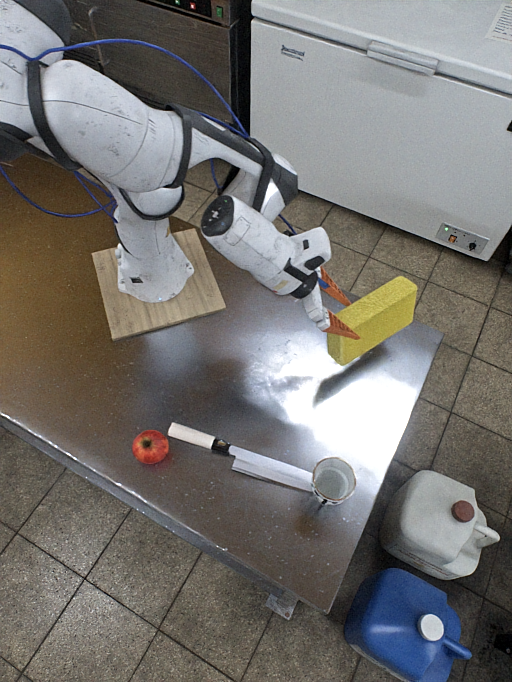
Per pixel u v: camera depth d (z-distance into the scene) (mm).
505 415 1959
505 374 2055
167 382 1057
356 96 1990
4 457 1838
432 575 1635
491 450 1883
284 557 881
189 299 1158
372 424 1015
